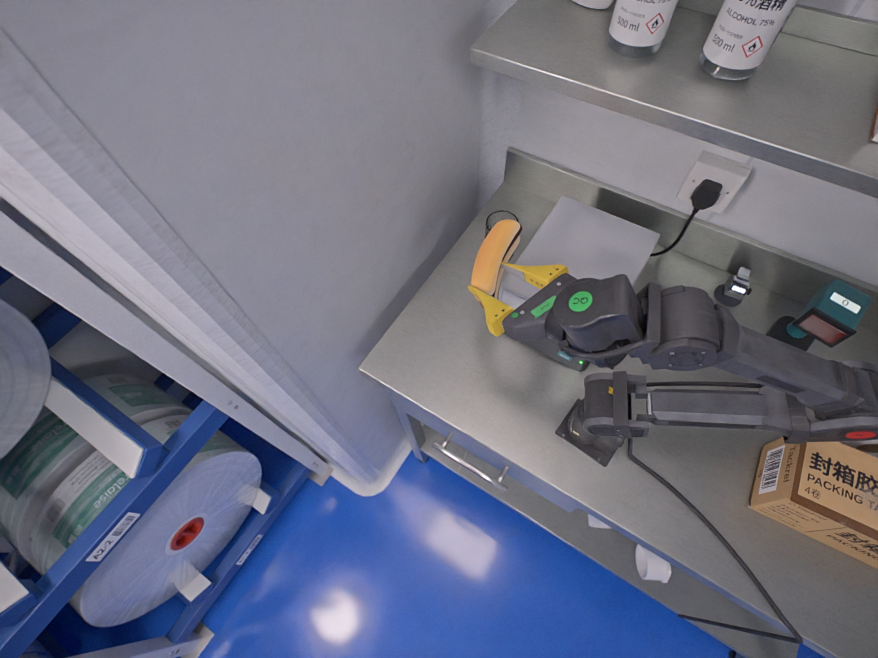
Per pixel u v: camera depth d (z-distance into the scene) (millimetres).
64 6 297
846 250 770
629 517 708
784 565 669
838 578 658
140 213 404
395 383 832
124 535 864
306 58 480
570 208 805
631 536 710
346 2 491
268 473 1608
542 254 760
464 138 892
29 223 548
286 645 1363
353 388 1004
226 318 561
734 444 754
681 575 1215
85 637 1395
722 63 529
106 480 964
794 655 1124
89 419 847
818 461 634
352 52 532
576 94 569
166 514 1022
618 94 542
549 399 805
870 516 598
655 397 629
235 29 401
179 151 409
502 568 1436
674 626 1345
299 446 1326
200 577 1273
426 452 1400
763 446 745
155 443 831
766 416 576
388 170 715
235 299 559
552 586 1407
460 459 862
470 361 846
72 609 1432
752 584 659
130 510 846
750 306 877
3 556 1242
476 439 777
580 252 759
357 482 1567
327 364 846
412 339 873
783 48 570
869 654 615
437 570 1441
